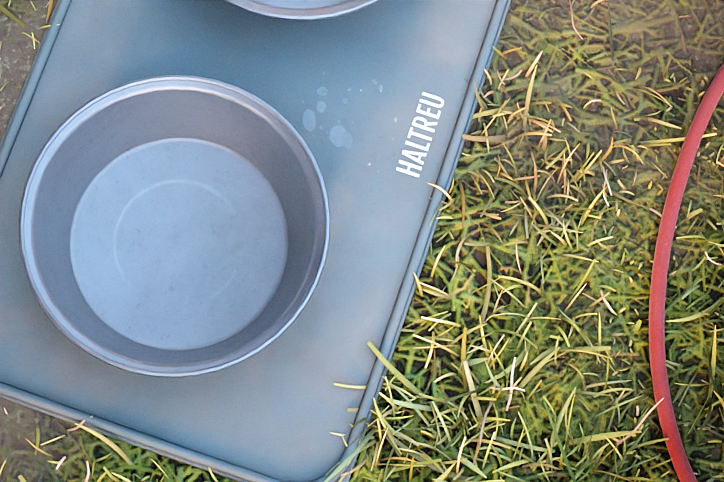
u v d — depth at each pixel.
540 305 1.059
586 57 1.099
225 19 1.104
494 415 1.042
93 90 1.092
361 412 1.036
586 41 1.102
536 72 1.097
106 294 1.057
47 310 1.004
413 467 1.034
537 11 1.107
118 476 1.028
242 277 1.059
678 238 1.057
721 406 1.041
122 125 1.059
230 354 0.999
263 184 1.074
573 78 1.096
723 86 1.085
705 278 1.062
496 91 1.094
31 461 1.036
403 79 1.092
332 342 1.050
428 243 1.066
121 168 1.078
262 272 1.060
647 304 1.058
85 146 1.051
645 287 1.061
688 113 1.089
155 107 1.054
